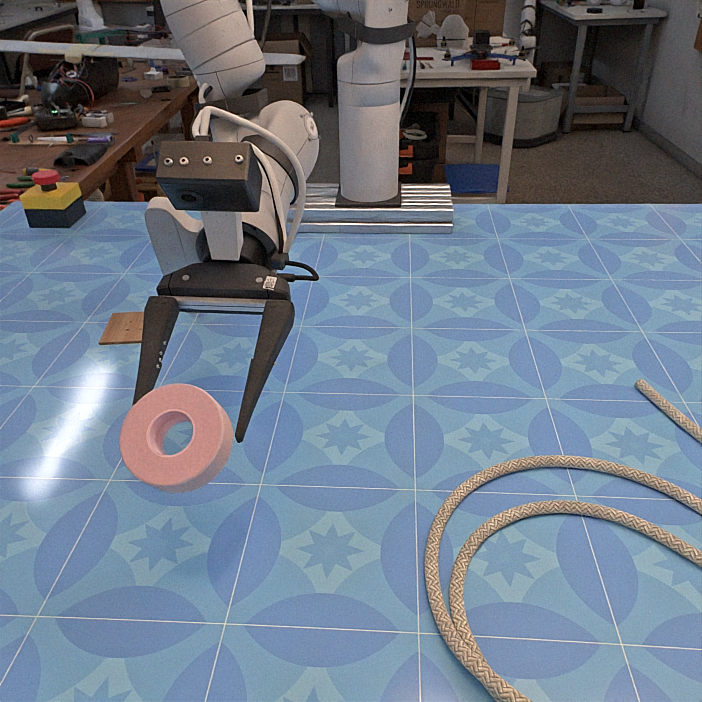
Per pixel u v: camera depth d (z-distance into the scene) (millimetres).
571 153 4270
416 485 563
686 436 610
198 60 613
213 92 627
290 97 5435
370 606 465
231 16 603
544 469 577
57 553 511
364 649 438
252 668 428
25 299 863
